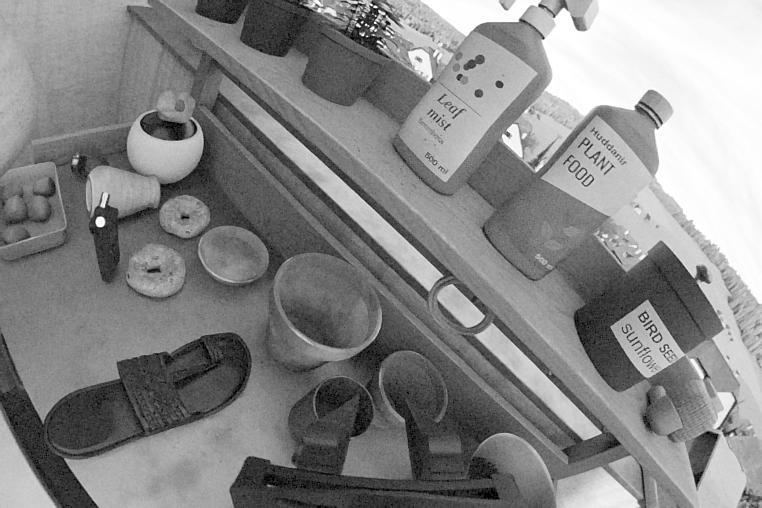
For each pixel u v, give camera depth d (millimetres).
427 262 550
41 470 164
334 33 257
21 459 142
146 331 328
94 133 390
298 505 114
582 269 345
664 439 246
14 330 205
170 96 380
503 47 213
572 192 230
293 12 287
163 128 412
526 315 231
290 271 403
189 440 278
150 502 205
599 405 220
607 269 328
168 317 360
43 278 264
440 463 144
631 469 467
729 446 340
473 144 256
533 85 216
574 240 248
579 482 517
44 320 240
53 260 286
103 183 326
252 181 525
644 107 184
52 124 690
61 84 630
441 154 270
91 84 736
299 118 259
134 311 333
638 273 238
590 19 182
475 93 239
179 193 505
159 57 661
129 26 699
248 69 265
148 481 219
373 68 293
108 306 311
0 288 213
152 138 399
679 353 197
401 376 454
